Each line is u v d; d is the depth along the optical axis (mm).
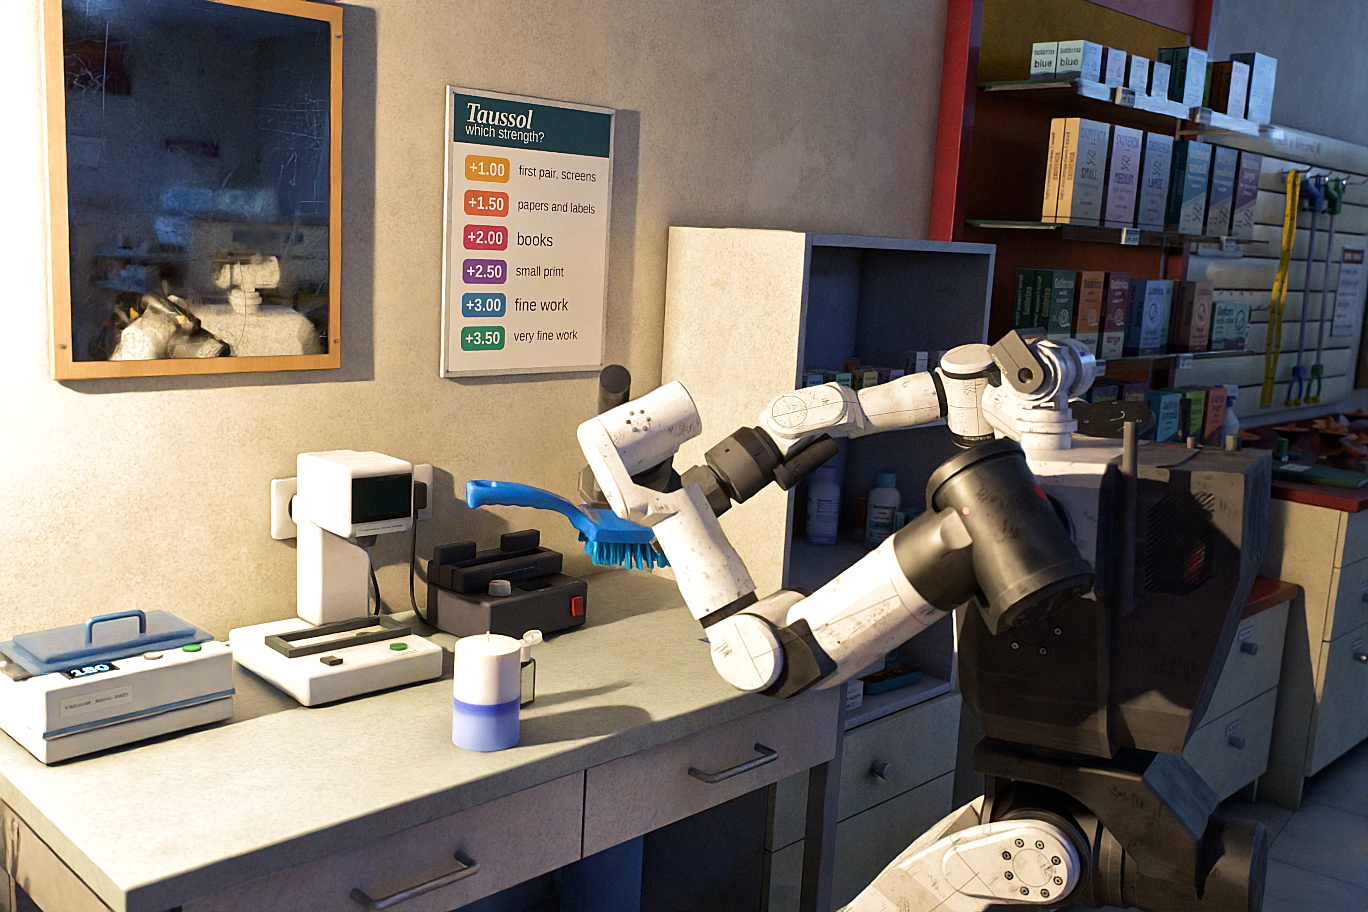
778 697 1263
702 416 2171
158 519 1642
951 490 1160
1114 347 2841
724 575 1308
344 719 1501
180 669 1419
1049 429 1331
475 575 1795
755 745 1739
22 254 1478
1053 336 2644
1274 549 3437
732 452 1761
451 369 1910
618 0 2036
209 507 1688
